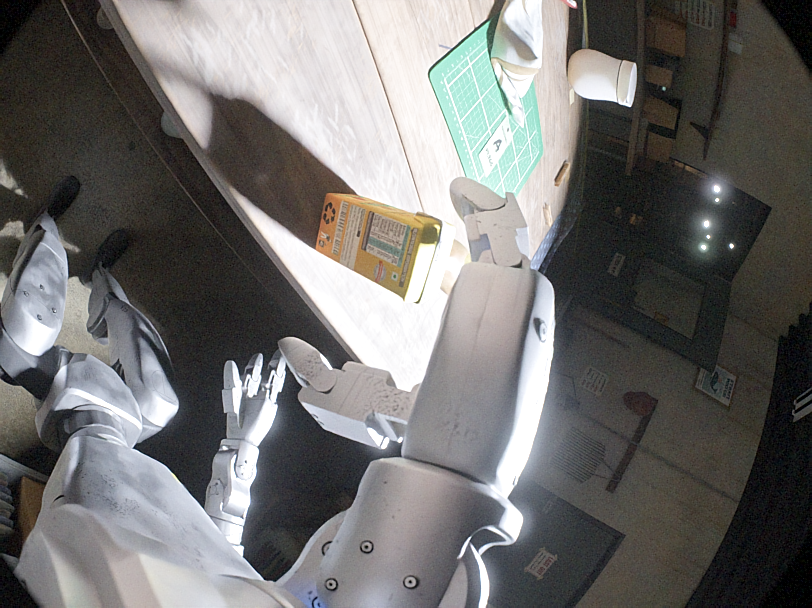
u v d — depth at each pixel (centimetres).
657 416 224.0
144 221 85.5
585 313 292.6
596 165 444.5
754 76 100.2
